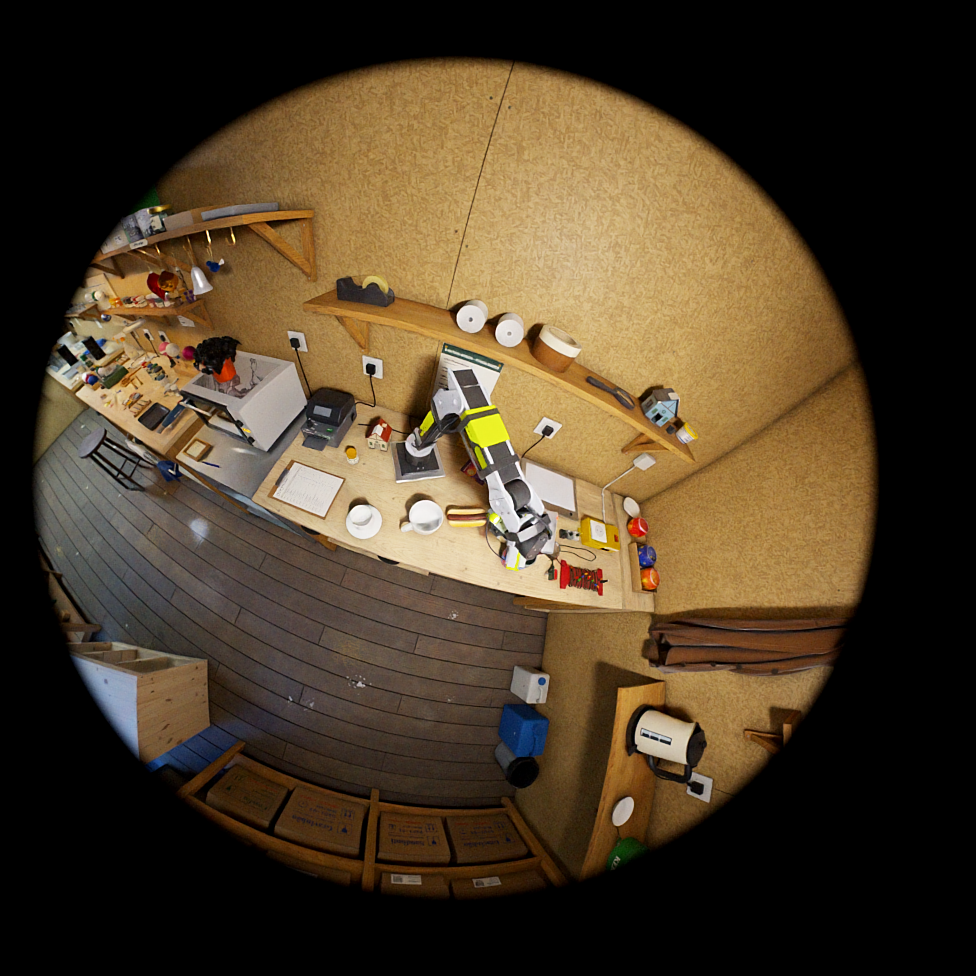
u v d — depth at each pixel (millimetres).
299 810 362
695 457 680
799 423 313
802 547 264
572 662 1030
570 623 1207
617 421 693
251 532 1243
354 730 828
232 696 701
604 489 1016
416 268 455
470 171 248
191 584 924
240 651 860
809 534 252
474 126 169
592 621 1049
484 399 406
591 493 975
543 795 592
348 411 764
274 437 787
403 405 896
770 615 294
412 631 1235
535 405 747
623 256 312
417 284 492
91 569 569
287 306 573
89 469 818
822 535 214
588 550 802
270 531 1293
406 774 736
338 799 507
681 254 251
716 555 551
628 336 458
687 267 266
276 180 239
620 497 1022
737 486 532
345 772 666
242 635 912
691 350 408
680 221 201
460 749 881
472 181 266
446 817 547
